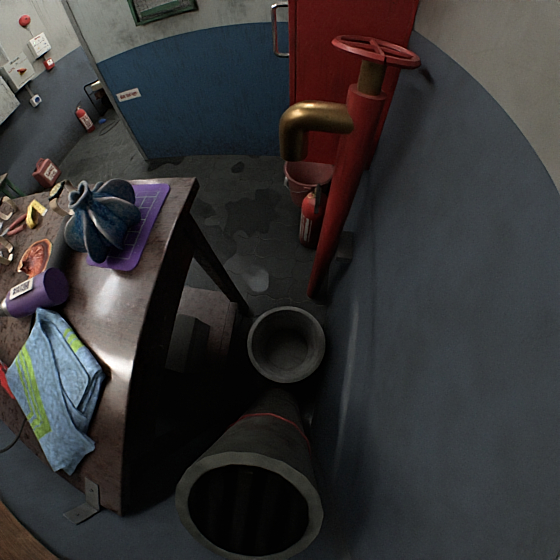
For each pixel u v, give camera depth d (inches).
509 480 2.53
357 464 12.67
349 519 10.26
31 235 14.78
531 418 2.78
